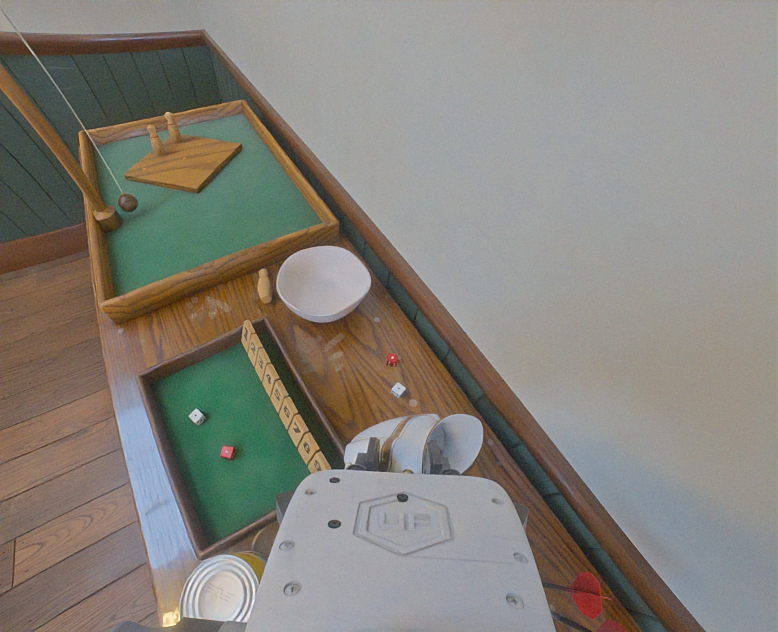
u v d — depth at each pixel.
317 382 0.540
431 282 0.557
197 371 0.515
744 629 0.296
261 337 0.563
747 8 0.161
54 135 0.499
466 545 0.114
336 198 0.699
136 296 0.531
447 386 0.562
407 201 0.522
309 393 0.487
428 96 0.387
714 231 0.205
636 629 0.387
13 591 0.882
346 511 0.132
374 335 0.601
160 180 0.732
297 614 0.085
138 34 1.147
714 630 0.324
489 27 0.281
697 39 0.178
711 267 0.214
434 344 0.632
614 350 0.312
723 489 0.261
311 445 0.423
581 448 0.399
